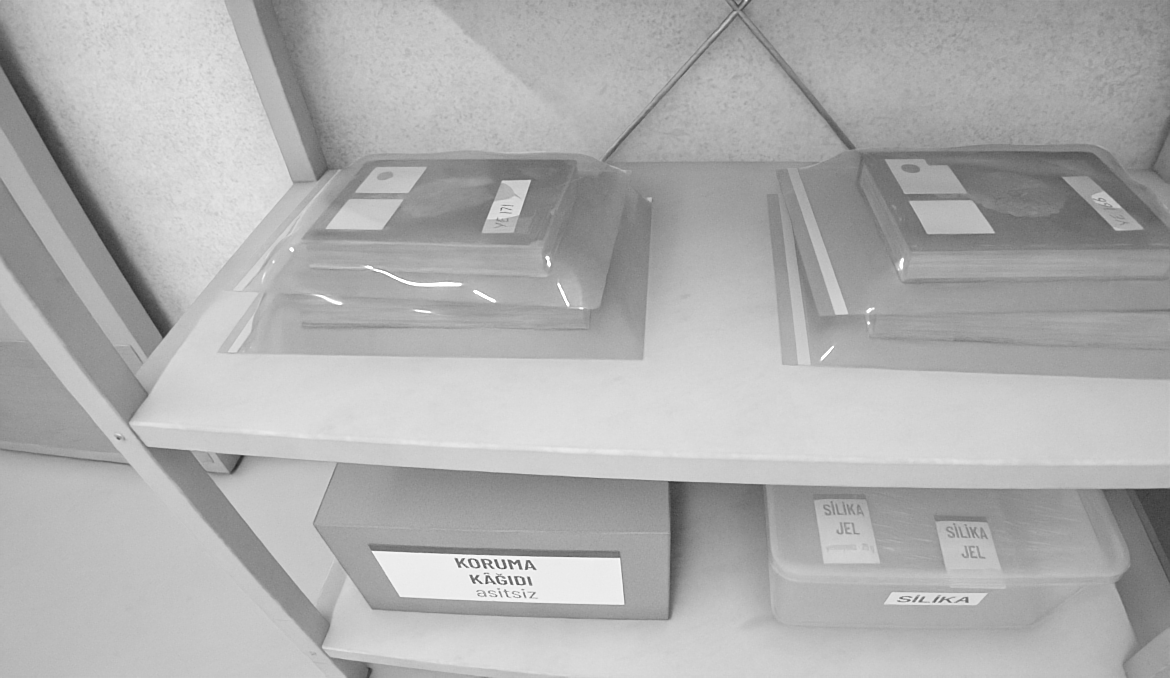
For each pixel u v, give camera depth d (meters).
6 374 0.931
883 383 0.411
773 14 0.558
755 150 0.646
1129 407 0.378
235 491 1.020
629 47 0.592
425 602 0.691
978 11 0.532
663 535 0.570
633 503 0.592
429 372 0.449
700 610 0.690
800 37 0.568
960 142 0.613
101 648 0.825
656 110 0.630
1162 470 0.350
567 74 0.616
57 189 0.706
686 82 0.608
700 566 0.729
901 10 0.541
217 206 0.764
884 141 0.623
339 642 0.688
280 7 0.596
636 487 0.605
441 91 0.640
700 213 0.572
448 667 0.671
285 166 0.717
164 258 0.830
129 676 0.795
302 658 0.812
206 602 0.876
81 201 0.780
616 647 0.667
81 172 0.749
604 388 0.427
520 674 0.659
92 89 0.671
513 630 0.689
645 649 0.664
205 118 0.685
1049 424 0.375
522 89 0.630
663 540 0.576
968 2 0.528
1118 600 0.644
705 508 0.785
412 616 0.707
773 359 0.435
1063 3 0.515
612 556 0.597
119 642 0.832
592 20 0.579
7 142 0.640
